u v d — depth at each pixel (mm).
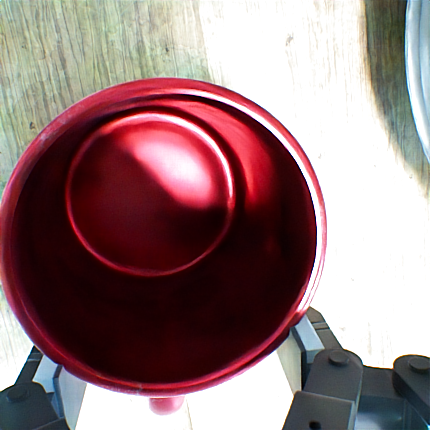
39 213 145
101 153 193
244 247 189
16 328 206
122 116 193
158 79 118
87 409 220
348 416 95
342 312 235
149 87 117
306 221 138
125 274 207
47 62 185
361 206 225
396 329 244
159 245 206
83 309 156
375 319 240
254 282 166
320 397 101
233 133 163
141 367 142
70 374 132
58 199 187
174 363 146
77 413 139
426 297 243
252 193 189
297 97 207
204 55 196
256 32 198
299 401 100
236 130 151
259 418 240
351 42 206
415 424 114
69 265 173
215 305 174
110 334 153
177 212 204
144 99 120
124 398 223
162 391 136
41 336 126
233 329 154
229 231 211
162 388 136
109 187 196
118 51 189
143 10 187
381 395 115
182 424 232
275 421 242
